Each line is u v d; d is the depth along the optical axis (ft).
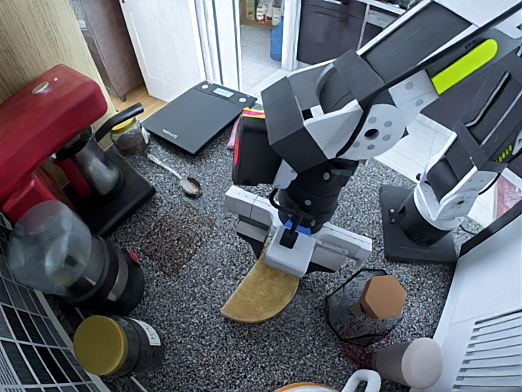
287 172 0.649
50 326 0.806
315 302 1.095
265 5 9.547
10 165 0.640
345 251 0.905
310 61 7.188
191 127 1.650
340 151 0.572
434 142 5.846
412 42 0.427
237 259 1.224
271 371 0.933
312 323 1.043
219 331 1.035
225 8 4.087
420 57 0.405
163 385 0.893
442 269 1.132
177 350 0.984
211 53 4.671
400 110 0.491
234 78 5.633
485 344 0.585
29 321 0.693
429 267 1.146
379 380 0.553
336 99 0.537
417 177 1.078
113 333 0.681
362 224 1.308
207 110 1.749
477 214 4.562
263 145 0.645
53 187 1.033
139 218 1.362
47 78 0.845
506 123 0.522
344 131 0.529
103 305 0.865
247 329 1.039
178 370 0.934
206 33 4.274
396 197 1.337
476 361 0.574
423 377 0.588
